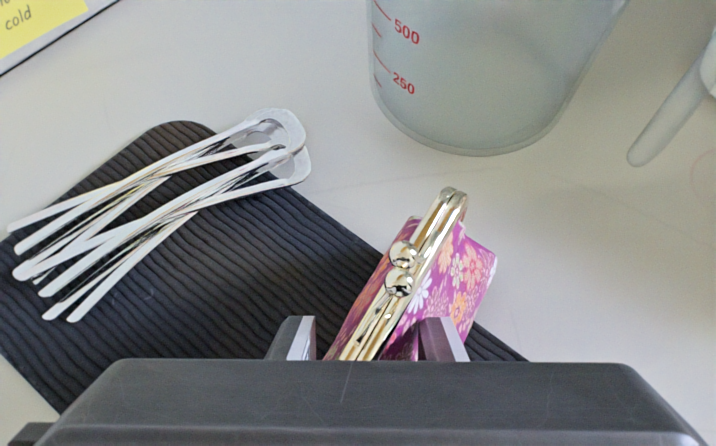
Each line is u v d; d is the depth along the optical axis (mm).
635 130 308
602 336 254
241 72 321
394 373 107
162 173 271
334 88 317
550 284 265
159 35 333
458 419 93
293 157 281
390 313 159
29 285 257
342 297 257
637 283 266
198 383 104
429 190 288
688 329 256
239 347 246
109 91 313
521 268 269
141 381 105
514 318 257
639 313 259
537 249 273
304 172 276
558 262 270
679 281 267
